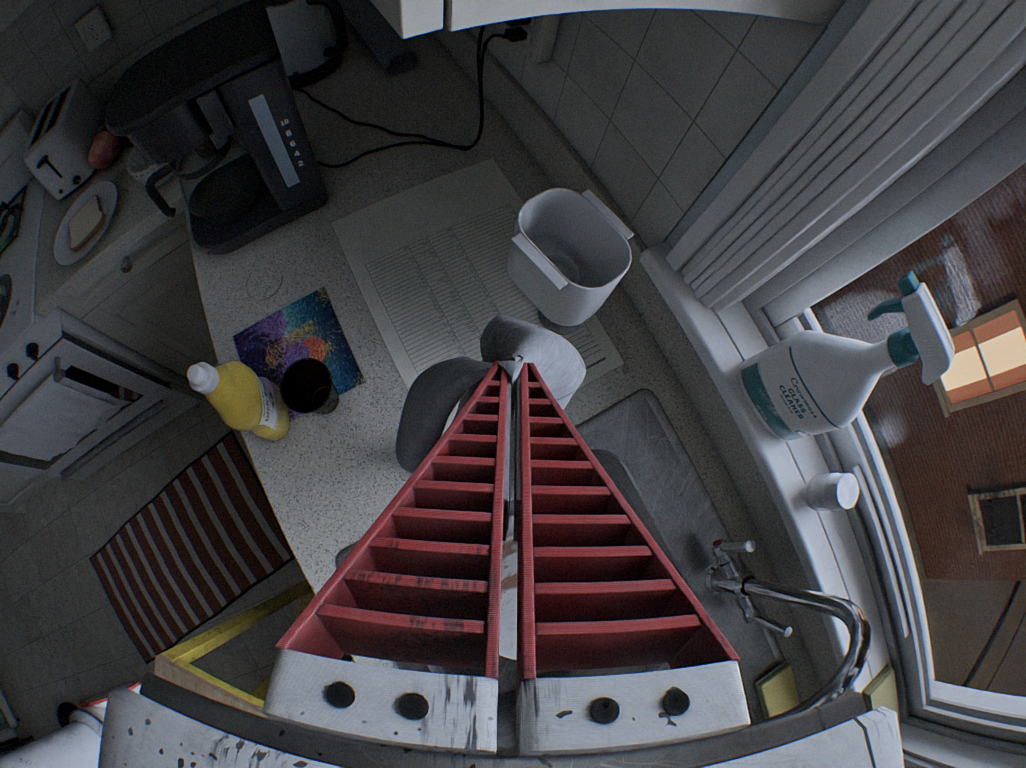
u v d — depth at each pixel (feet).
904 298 0.887
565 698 0.183
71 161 1.776
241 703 1.517
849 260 1.231
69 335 2.280
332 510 1.863
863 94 0.692
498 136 2.438
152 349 3.440
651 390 2.172
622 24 1.291
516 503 0.304
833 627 1.536
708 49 1.063
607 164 1.908
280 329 2.010
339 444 1.935
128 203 2.067
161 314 3.148
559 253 1.717
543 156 2.306
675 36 1.135
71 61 1.573
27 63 1.156
